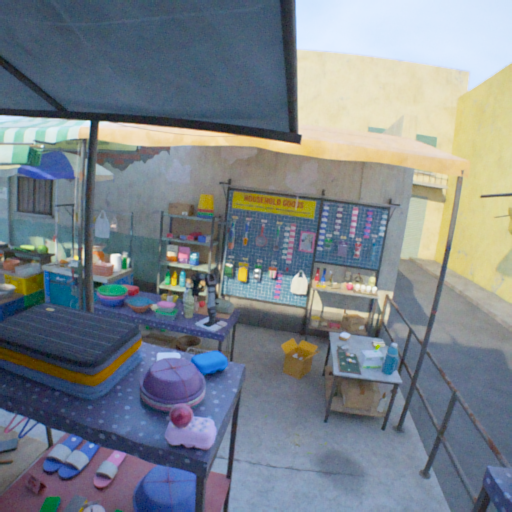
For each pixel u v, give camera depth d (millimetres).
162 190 4671
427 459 2353
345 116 12101
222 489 1469
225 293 4744
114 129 2656
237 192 4438
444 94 11265
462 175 2249
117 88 1120
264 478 2106
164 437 925
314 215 4334
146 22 744
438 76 11172
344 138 3180
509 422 2845
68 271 3786
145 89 1099
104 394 1070
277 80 1004
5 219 5285
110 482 1396
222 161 4451
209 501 1389
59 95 1294
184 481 1310
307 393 3237
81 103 1350
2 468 1551
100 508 1256
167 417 1019
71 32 800
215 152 4444
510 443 2548
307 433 2629
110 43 831
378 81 11623
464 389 3447
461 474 1726
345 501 1946
